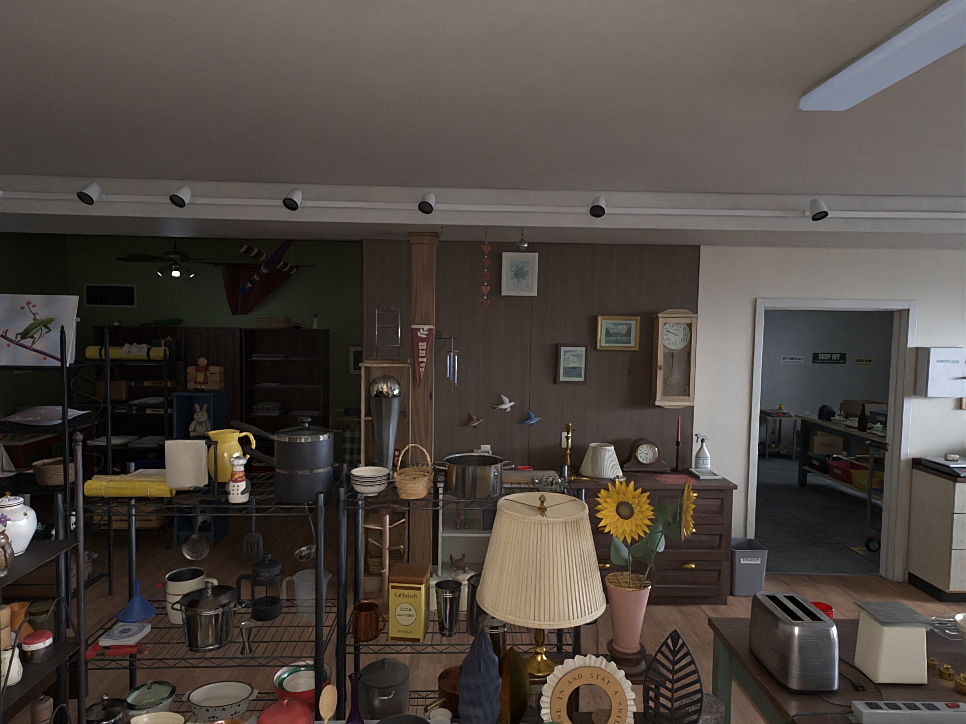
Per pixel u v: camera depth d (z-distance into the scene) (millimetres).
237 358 7172
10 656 1519
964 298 4703
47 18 1747
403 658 3590
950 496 4409
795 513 6502
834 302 4660
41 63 2058
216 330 7143
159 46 1900
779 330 9384
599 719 1926
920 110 2364
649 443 4533
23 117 2625
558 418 4657
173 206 3732
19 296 3955
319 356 7571
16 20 1766
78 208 3716
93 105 2448
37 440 6096
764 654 1918
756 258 4632
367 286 4546
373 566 4441
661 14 1647
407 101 2316
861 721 1680
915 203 3877
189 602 2003
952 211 3888
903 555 4821
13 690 1502
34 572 3945
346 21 1710
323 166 3321
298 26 1746
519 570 1743
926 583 4626
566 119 2490
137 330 7480
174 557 5052
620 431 4679
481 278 4569
